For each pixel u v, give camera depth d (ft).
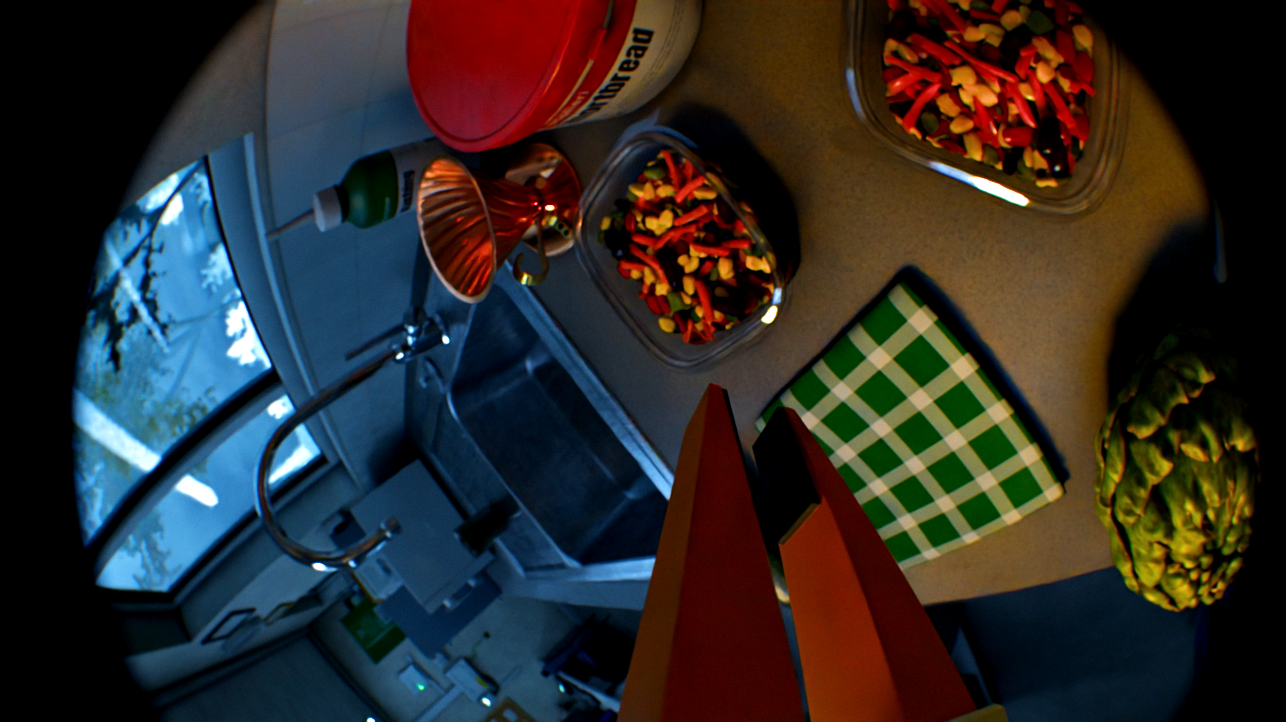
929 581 0.932
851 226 0.642
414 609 4.410
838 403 0.816
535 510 2.447
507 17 0.403
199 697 2.463
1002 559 0.760
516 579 3.888
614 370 1.235
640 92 0.632
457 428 2.492
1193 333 0.233
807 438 0.324
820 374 0.808
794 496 0.294
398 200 0.888
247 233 1.032
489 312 1.681
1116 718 2.967
